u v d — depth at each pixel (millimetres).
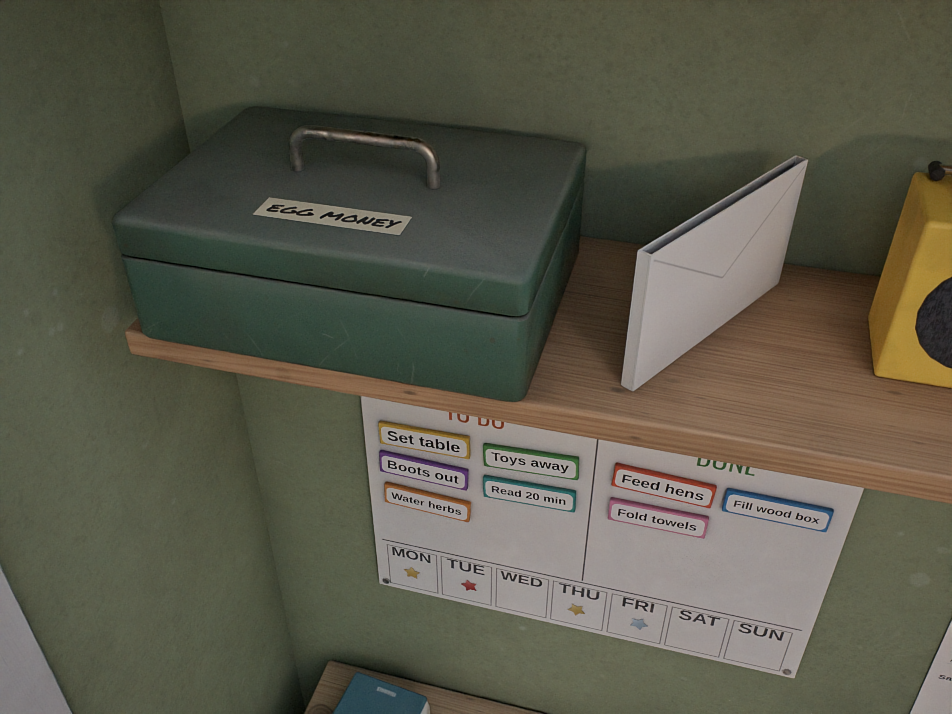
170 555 809
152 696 819
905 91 561
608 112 620
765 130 599
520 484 841
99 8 601
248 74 678
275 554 1031
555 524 868
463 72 631
